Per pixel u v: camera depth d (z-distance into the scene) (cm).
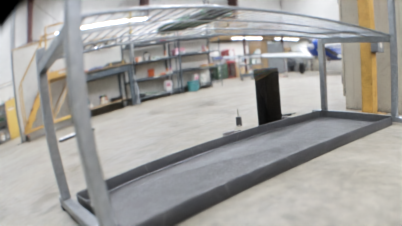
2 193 110.7
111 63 482.8
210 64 691.0
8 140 825.5
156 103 459.9
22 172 147.7
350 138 114.6
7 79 773.7
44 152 205.3
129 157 126.5
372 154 101.3
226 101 306.0
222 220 64.9
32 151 238.4
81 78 38.1
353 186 77.1
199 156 110.8
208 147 115.0
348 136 113.1
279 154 104.3
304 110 199.1
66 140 241.7
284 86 459.6
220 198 72.2
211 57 1557.6
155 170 99.0
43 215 76.3
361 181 79.9
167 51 615.1
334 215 64.0
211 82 697.2
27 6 687.9
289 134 131.6
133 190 84.9
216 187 70.4
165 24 64.0
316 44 927.1
